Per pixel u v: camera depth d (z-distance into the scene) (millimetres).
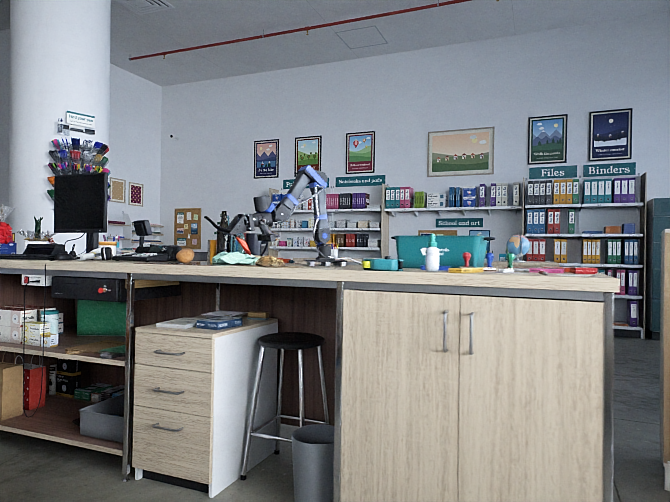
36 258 2535
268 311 2628
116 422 2253
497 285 1556
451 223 7432
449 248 2018
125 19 6860
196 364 2033
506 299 1558
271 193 8280
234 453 2161
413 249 2081
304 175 2218
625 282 6465
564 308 1495
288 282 1857
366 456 1731
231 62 8318
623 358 4938
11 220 4831
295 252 8402
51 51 4777
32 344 2494
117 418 2250
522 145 7071
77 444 2263
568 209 6793
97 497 2018
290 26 6959
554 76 6924
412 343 1672
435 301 1644
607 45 6681
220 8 6488
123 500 1995
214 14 6654
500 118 7191
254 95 8802
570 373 1487
